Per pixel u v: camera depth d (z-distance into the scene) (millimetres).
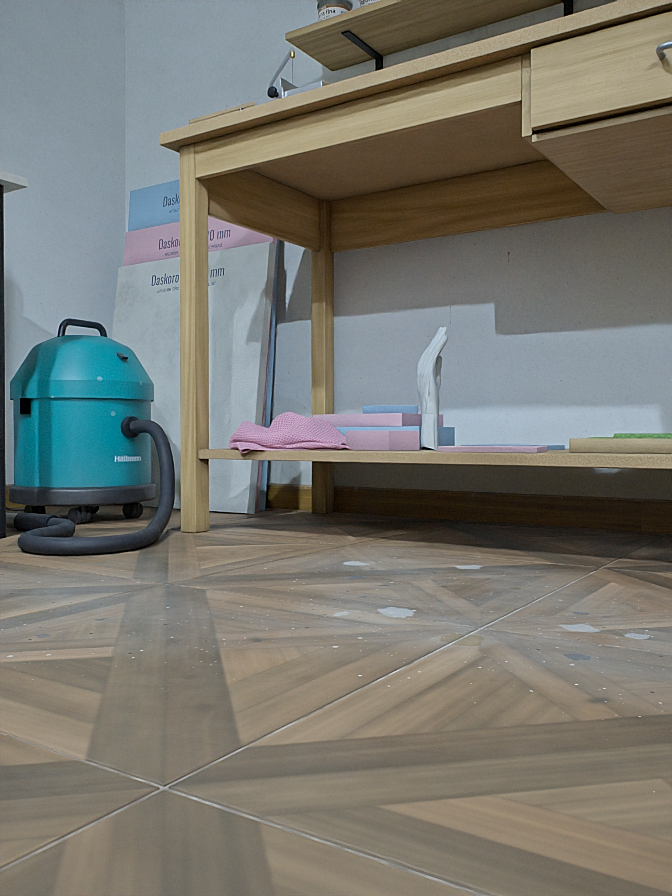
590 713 614
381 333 2128
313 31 1981
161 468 1811
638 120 1223
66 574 1226
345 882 383
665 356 1739
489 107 1353
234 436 1732
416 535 1694
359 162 1847
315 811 454
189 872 392
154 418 2357
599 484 1820
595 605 1001
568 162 1412
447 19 1924
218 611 969
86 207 2526
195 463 1730
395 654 779
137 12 2617
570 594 1069
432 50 2036
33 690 670
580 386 1841
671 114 1200
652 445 1333
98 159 2564
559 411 1868
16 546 1531
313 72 2238
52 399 1867
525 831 431
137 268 2477
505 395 1940
